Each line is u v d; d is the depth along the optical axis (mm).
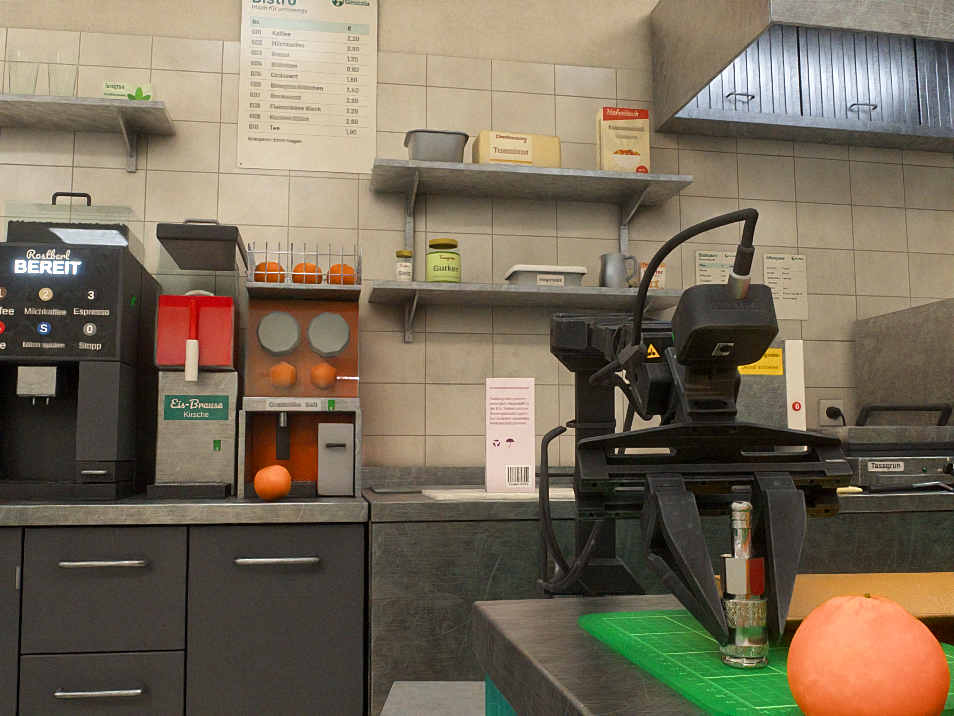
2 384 2041
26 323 1897
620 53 2801
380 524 1869
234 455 2129
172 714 1761
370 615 1865
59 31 2498
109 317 1928
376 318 2575
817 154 2879
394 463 2543
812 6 2072
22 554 1748
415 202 2629
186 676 1791
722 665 435
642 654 460
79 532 1765
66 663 1736
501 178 2471
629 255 2730
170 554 1791
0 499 1853
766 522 459
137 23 2547
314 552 1841
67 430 2078
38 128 2443
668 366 535
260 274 2210
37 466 2058
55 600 1744
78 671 1739
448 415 2584
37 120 2383
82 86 2494
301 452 2265
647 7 2834
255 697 1792
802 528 450
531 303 2576
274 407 2117
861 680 312
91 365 1912
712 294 453
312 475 2264
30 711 1716
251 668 1796
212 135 2545
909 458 2219
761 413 2344
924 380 2469
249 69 2579
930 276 2908
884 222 2898
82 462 1888
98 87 2502
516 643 504
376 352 2565
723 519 2002
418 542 1879
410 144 2468
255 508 1809
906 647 315
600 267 2710
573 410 2650
